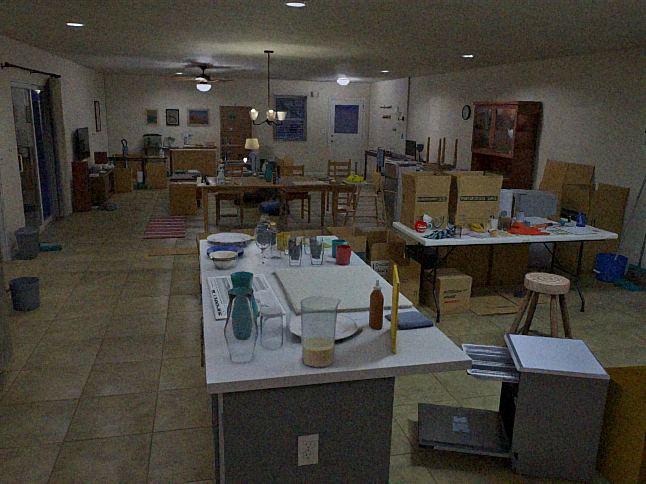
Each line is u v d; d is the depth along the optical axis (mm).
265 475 1809
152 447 2816
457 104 9818
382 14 4308
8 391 3330
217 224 8205
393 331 1903
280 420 1773
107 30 5598
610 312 4919
